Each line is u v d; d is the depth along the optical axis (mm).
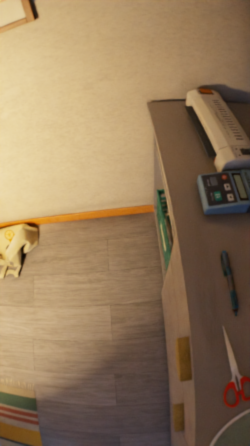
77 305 1235
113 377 1036
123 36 528
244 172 513
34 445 827
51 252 1395
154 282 1249
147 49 573
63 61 593
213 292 448
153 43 551
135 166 1087
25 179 1105
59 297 1265
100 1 408
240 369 364
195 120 640
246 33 462
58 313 1223
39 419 927
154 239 1361
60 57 578
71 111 785
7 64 559
